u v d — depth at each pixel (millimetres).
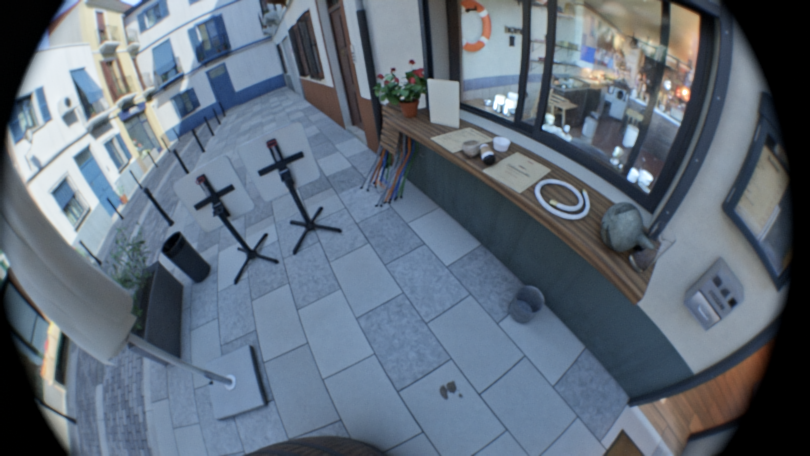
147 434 693
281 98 8372
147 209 3598
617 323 879
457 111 1281
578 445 705
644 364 685
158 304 1385
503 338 1356
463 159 1074
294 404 1169
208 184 1570
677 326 495
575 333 1230
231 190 1728
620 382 863
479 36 1936
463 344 1378
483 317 1488
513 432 911
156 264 1637
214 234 2497
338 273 1905
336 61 3252
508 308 1500
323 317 1630
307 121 5008
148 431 722
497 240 1717
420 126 1424
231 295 1825
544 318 1387
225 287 1895
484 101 1661
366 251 2039
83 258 371
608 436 652
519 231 1452
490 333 1398
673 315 524
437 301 1629
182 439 806
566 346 1204
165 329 1333
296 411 1135
